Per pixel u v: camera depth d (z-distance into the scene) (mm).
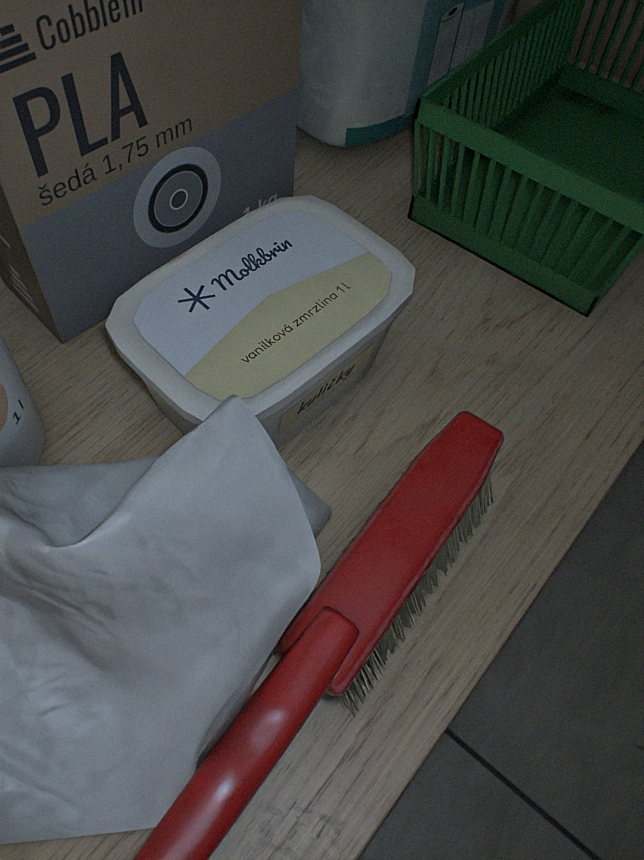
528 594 374
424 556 320
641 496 635
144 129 386
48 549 273
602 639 563
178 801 254
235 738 266
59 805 309
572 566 596
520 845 483
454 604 370
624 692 541
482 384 449
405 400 440
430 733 335
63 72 330
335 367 381
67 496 360
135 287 383
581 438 430
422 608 367
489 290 495
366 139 553
